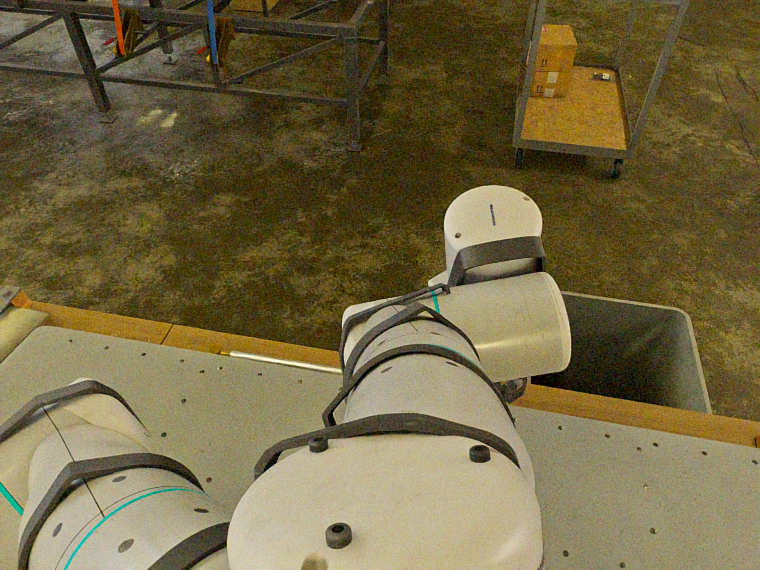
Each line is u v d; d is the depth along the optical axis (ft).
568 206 8.625
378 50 10.465
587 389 5.891
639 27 13.409
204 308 7.156
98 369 2.676
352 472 0.617
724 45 12.705
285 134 10.054
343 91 11.175
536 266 1.989
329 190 8.898
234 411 2.502
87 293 7.335
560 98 9.872
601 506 2.195
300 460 0.657
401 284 7.458
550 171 9.271
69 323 3.536
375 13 13.994
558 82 9.694
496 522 0.511
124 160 9.471
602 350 5.462
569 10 14.149
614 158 8.931
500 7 14.283
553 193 8.854
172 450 2.349
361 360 1.369
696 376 4.506
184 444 2.370
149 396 2.553
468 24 13.523
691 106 10.777
